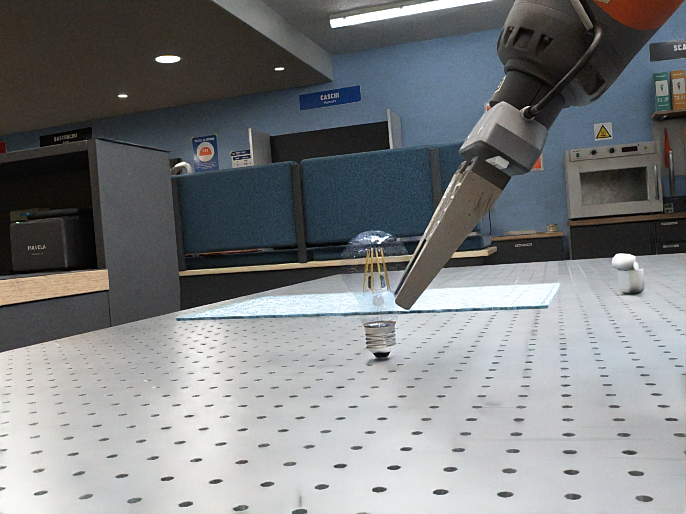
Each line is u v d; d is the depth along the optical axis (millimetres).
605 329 607
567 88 509
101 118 6807
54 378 574
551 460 281
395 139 5597
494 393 405
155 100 6218
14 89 5374
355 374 496
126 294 1254
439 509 240
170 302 1399
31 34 4115
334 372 510
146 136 6658
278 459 312
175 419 402
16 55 4502
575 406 361
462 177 526
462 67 5687
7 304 967
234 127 6360
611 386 397
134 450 343
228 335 777
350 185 2535
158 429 381
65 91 5592
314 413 392
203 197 2726
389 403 402
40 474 313
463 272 1615
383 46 5872
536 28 492
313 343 666
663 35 5196
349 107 6007
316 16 4947
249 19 4321
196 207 2738
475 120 5677
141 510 260
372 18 4863
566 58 486
